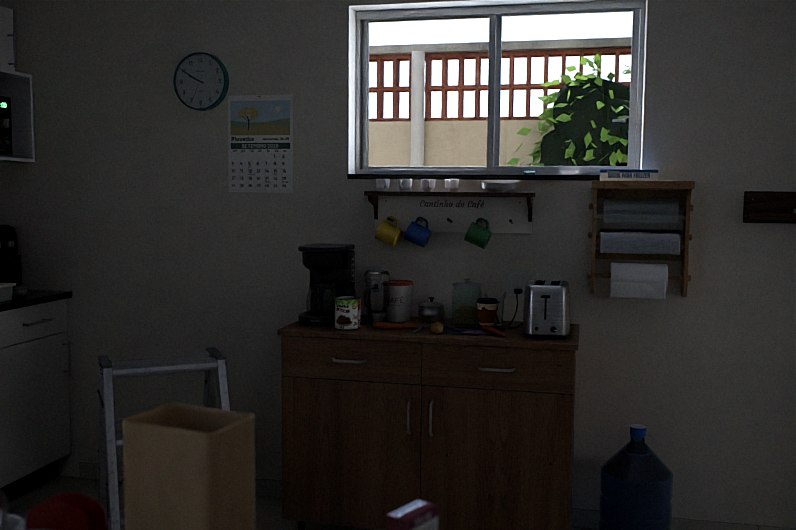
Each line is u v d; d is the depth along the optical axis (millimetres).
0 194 3864
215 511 1202
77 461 3892
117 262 3753
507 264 3348
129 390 3796
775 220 3091
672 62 3138
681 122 3149
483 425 2955
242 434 1261
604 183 3117
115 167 3715
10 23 3736
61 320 3780
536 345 2875
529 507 2942
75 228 3788
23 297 3568
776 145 3080
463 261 3388
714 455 3226
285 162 3523
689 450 3246
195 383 3715
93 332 3813
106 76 3686
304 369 3094
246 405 3667
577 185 3258
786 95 3057
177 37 3592
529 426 2917
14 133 3788
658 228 3201
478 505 2985
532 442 2920
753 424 3183
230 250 3621
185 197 3649
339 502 3108
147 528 1248
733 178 3124
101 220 3754
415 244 3428
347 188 3475
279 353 3610
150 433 1231
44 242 3832
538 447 2916
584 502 3359
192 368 2912
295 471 3138
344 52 3427
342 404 3071
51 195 3802
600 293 3273
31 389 3588
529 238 3318
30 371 3578
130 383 3791
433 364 2978
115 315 3779
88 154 3740
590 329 3294
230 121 3565
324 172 3492
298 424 3119
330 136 3472
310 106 3481
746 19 3066
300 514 3149
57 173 3785
